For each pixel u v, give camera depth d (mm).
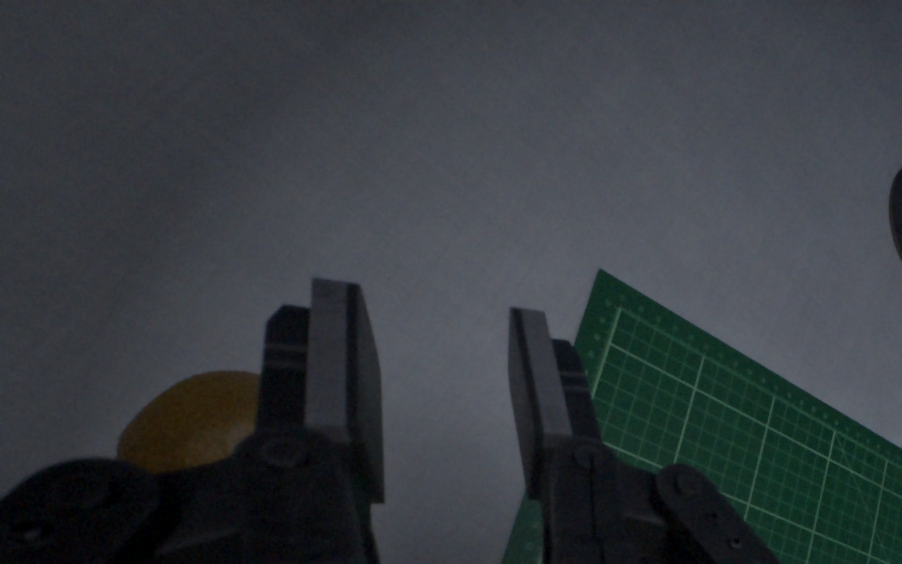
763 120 286
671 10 258
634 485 91
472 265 205
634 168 244
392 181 192
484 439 204
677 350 248
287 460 63
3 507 51
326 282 82
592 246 231
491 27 213
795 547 279
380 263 189
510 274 212
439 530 194
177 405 131
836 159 314
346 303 81
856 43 328
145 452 128
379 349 187
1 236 142
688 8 264
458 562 197
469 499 200
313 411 70
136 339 155
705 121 266
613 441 229
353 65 187
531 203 218
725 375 261
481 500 203
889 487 320
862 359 318
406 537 189
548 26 225
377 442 88
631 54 246
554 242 222
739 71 279
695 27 265
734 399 263
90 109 152
